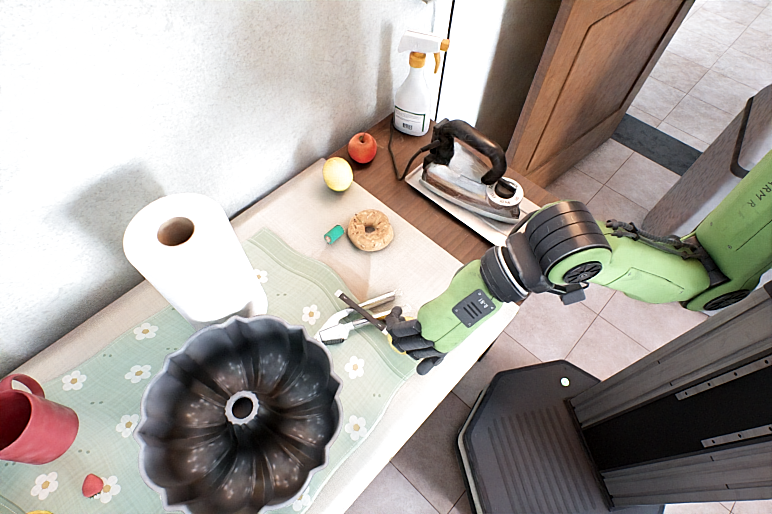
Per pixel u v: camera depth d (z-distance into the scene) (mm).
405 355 684
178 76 584
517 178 903
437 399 654
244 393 554
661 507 1057
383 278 760
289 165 871
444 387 663
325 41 739
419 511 1261
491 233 809
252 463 588
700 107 2234
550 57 1093
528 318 1590
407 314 723
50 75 476
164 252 509
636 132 2127
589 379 1221
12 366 677
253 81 680
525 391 1201
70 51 476
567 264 401
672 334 1565
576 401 1138
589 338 1552
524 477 1087
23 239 566
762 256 466
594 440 1080
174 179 684
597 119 1745
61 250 616
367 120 976
